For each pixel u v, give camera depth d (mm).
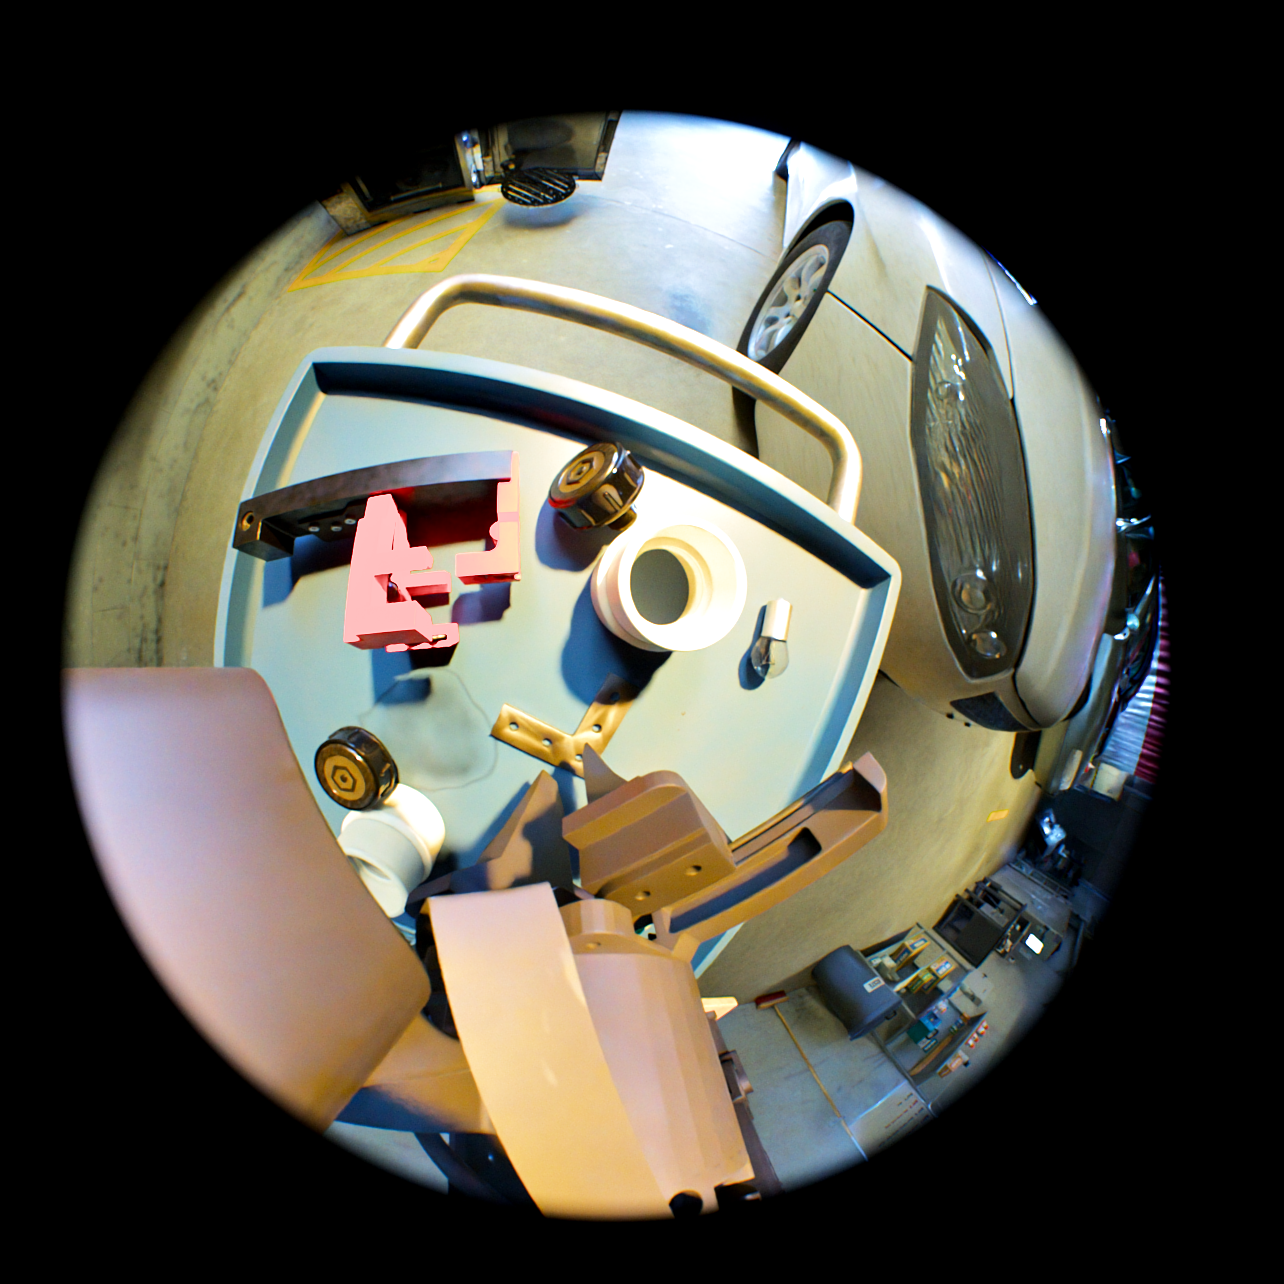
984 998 961
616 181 544
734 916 58
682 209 640
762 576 185
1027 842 3049
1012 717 499
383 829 137
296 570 140
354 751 131
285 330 516
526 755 183
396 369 115
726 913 57
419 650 163
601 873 62
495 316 716
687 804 65
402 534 132
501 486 126
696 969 222
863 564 187
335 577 146
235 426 579
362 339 637
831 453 176
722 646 189
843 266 254
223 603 114
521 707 177
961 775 1563
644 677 185
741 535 179
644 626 117
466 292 113
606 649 179
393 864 124
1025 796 2324
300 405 109
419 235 518
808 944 1576
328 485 104
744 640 191
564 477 140
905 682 637
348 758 129
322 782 129
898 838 1504
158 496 433
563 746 180
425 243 544
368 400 128
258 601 137
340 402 124
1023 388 147
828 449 176
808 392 473
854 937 1724
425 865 150
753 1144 74
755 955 1476
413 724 169
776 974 1606
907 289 177
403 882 124
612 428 151
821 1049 1151
